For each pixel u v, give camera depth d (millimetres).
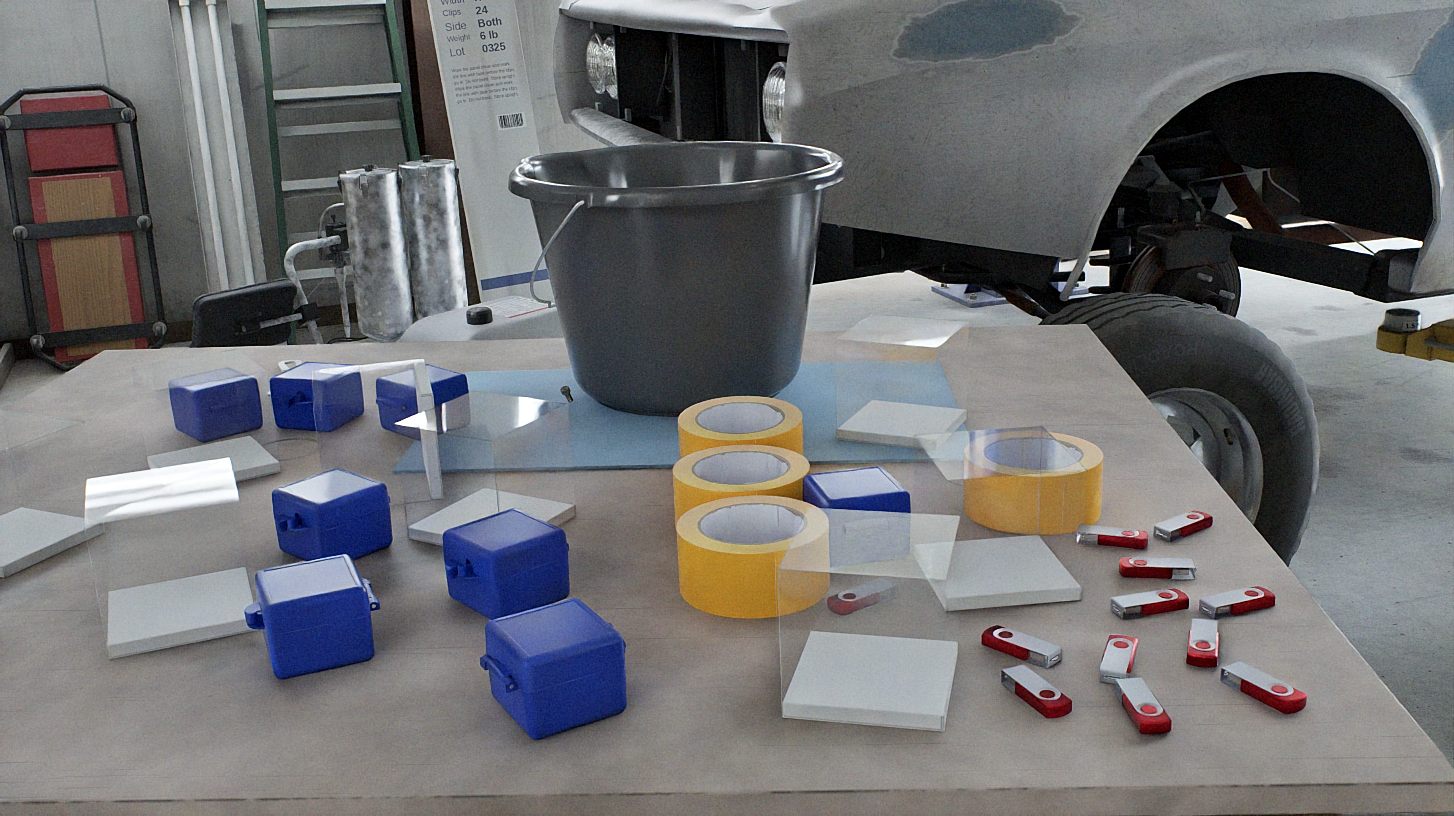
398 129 5137
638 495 1247
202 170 4781
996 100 2379
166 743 872
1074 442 1189
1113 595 1022
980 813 798
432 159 4067
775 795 799
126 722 898
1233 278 2922
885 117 2335
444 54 4552
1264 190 3471
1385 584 2846
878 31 2316
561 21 3855
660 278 1360
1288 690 867
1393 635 2638
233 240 4817
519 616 898
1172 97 2467
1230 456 2502
